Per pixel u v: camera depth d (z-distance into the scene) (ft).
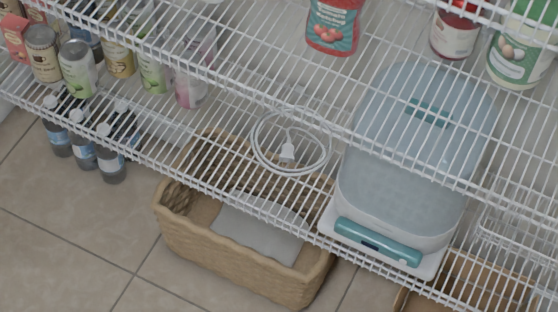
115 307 6.369
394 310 5.886
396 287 6.552
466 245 6.315
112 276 6.501
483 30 4.512
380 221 4.823
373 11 4.843
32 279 6.460
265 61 5.700
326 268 6.154
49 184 6.905
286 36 5.388
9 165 6.984
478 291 6.263
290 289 6.038
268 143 6.503
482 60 4.741
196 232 5.950
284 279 5.910
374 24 4.923
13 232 6.663
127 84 6.810
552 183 5.290
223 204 6.782
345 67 5.353
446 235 4.834
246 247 5.886
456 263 6.156
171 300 6.418
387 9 4.778
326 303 6.458
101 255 6.590
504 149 5.251
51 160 7.026
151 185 6.940
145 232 6.711
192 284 6.494
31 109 5.646
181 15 5.739
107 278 6.490
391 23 4.497
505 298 6.181
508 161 5.324
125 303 6.389
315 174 6.220
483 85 4.894
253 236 6.614
